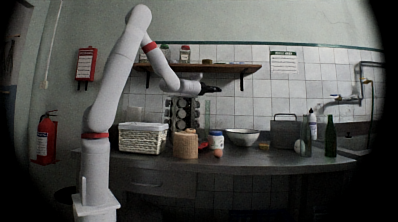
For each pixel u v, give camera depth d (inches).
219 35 58.34
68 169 54.69
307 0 58.02
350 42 54.21
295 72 53.78
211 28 58.99
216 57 56.90
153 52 27.99
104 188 20.24
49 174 54.91
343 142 44.82
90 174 19.39
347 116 50.15
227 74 55.67
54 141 56.58
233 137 42.30
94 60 59.30
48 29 64.99
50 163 50.75
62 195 44.96
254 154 35.03
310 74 53.47
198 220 48.84
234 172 27.76
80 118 57.44
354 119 49.72
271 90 53.70
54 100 59.42
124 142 33.32
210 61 50.46
